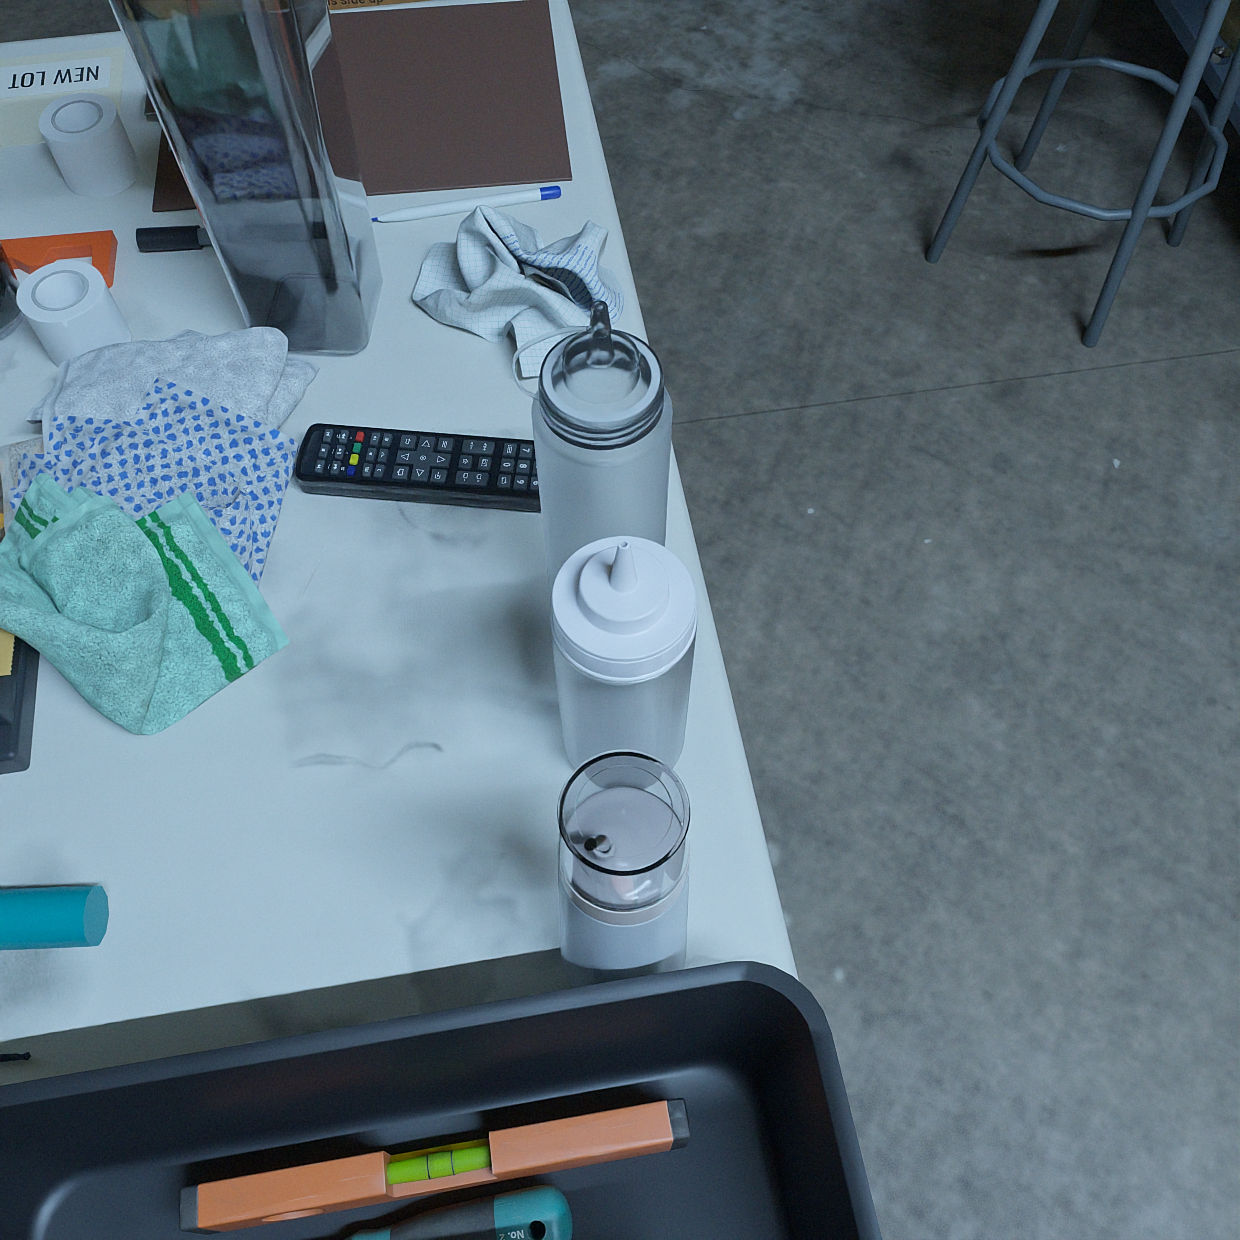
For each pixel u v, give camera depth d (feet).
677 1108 1.783
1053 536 5.377
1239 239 6.325
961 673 5.029
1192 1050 4.274
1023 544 5.355
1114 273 5.583
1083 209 5.371
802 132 6.744
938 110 6.841
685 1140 1.780
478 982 2.016
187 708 2.234
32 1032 1.974
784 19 7.261
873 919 4.507
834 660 5.059
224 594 2.257
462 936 2.055
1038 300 6.101
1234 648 5.092
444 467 2.471
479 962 2.033
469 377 2.682
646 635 1.747
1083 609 5.187
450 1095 1.879
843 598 5.212
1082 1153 4.104
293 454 2.420
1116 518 5.427
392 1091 1.811
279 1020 1.984
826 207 6.439
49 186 2.991
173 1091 1.642
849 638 5.112
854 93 6.915
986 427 5.688
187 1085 1.631
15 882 2.101
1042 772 4.806
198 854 2.127
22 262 2.805
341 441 2.498
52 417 2.413
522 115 3.115
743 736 4.882
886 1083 4.215
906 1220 4.000
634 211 6.421
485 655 2.329
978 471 5.558
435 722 2.257
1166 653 5.080
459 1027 1.632
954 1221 3.998
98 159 2.884
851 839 4.664
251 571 2.381
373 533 2.471
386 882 2.102
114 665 2.090
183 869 2.113
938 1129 4.141
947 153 6.658
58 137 2.835
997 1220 4.000
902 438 5.654
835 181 6.542
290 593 2.398
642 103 6.866
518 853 2.129
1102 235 6.338
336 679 2.302
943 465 5.575
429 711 2.268
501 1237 1.721
